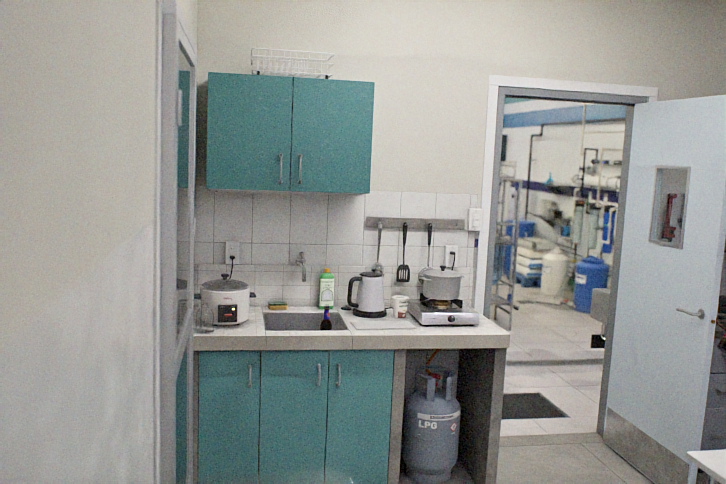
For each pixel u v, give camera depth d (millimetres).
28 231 752
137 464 1633
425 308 3510
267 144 3305
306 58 3554
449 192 3819
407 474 3668
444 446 3538
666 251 3616
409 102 3709
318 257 3735
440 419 3508
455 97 3750
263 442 3226
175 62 1891
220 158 3274
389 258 3808
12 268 700
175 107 1918
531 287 9235
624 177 4112
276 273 3693
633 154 3942
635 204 3913
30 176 756
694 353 3370
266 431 3221
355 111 3359
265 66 3546
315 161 3358
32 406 778
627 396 3949
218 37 3485
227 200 3606
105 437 1223
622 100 3927
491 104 3782
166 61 1886
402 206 3781
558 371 5611
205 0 3448
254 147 3296
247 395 3181
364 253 3779
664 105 3653
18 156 713
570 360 5933
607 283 7839
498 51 3759
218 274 3638
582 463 3905
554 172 9732
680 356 3479
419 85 3706
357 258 3775
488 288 3936
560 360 5930
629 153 4040
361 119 3370
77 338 998
